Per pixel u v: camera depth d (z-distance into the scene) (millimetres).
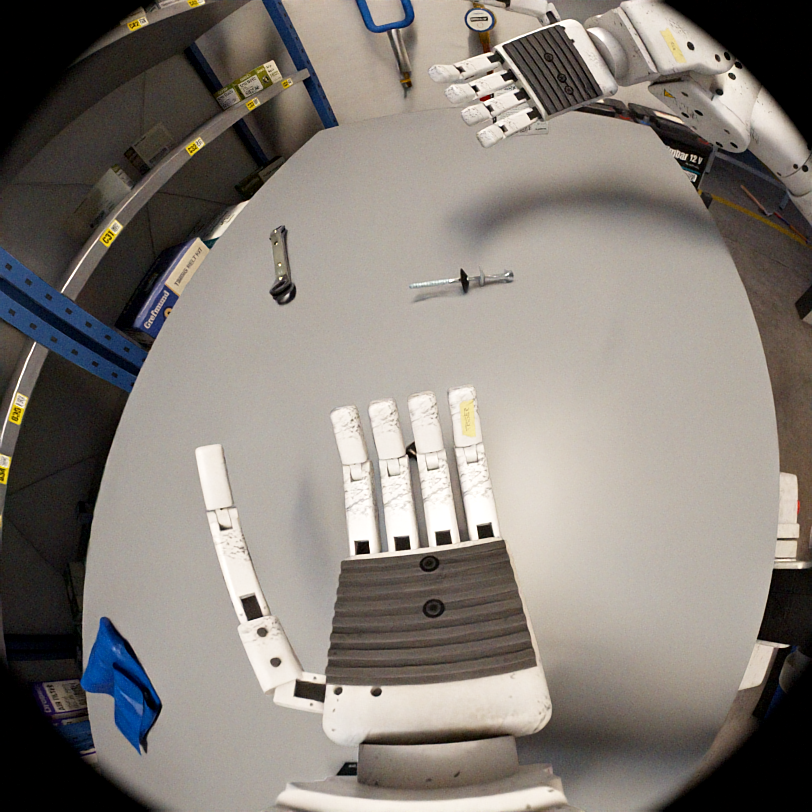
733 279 201
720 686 88
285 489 243
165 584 237
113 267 615
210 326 356
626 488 179
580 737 114
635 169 292
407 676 78
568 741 116
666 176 276
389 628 96
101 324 381
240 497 251
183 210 779
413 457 220
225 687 183
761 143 82
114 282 635
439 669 78
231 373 309
